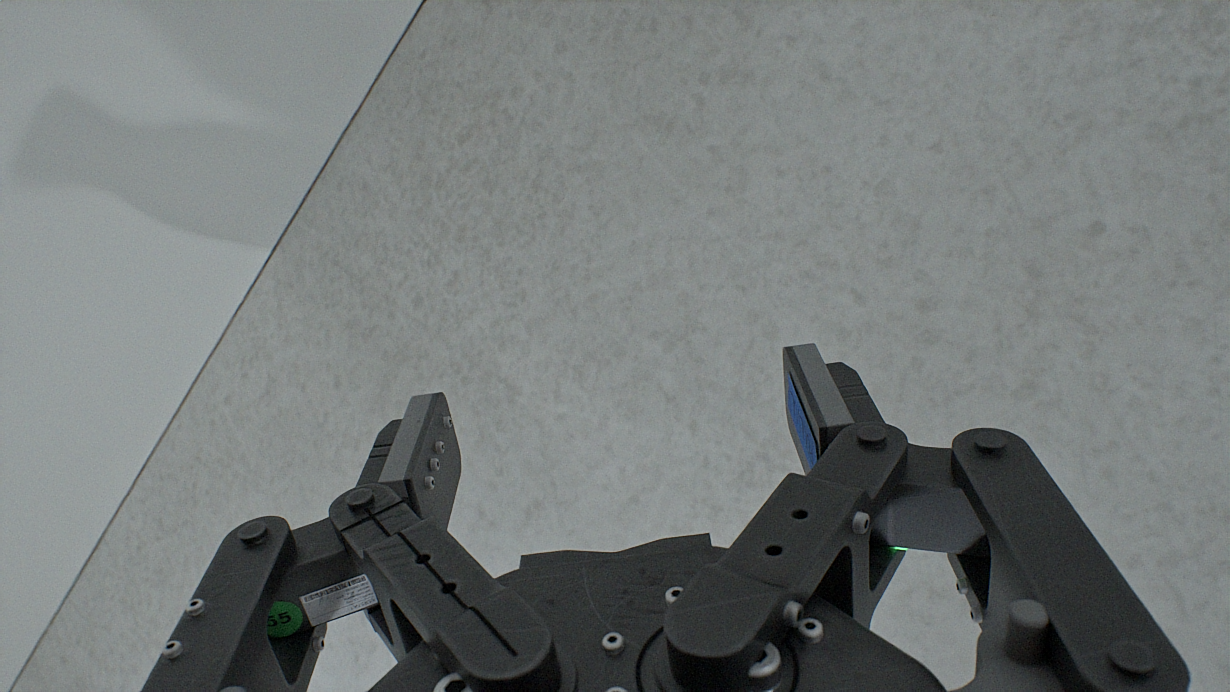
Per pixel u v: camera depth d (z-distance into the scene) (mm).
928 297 338
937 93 340
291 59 485
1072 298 310
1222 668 280
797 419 184
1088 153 309
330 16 480
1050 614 113
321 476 538
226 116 487
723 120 392
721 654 106
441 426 194
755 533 128
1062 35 316
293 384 559
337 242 541
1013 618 114
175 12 430
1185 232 291
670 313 403
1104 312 304
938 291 336
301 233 562
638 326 413
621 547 412
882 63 353
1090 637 109
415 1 505
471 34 484
